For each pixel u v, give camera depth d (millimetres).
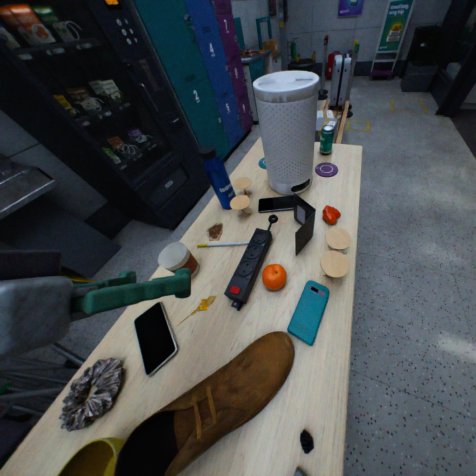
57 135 1158
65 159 1386
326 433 301
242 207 567
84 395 349
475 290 1309
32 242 1242
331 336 387
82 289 138
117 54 1160
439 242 1575
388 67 4682
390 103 3610
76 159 1327
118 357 393
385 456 871
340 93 2233
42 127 1142
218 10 1960
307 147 553
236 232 588
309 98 450
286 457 289
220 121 2314
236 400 283
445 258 1479
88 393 358
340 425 306
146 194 1514
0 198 1009
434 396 986
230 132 2584
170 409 241
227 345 391
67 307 128
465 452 861
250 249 495
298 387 340
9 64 824
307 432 295
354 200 639
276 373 319
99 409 325
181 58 1657
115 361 372
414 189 2014
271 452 293
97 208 1729
